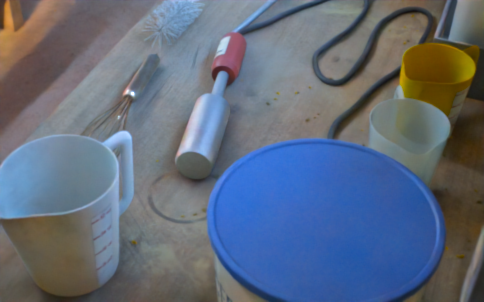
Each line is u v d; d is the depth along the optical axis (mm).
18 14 2734
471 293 454
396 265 626
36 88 2487
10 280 788
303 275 614
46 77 2536
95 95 1039
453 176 937
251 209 670
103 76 1074
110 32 2766
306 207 674
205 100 961
